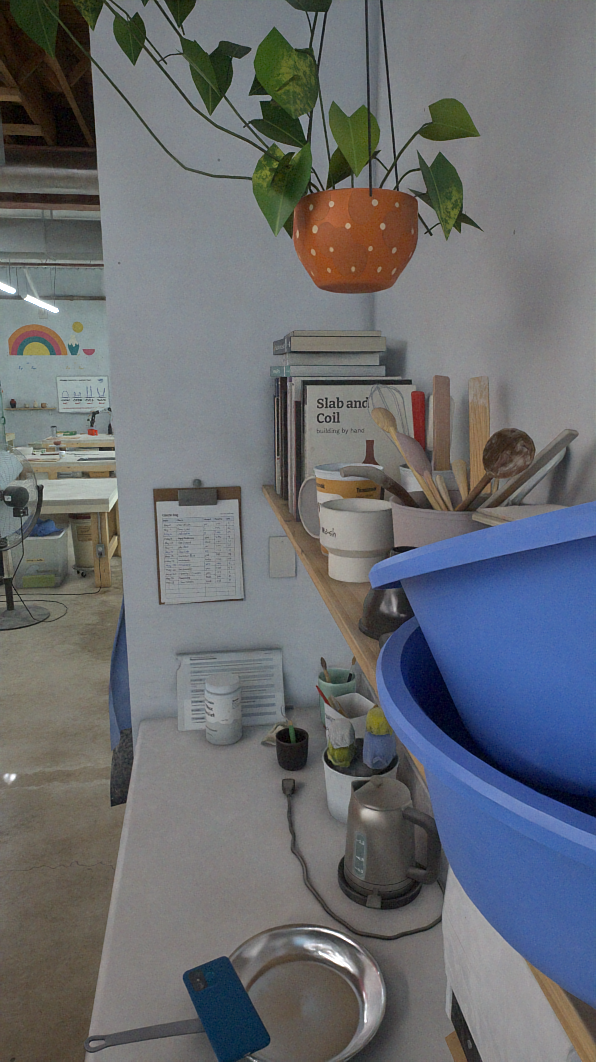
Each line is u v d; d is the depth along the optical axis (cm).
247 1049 96.8
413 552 32.4
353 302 184.3
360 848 129.4
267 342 183.3
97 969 223.5
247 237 177.2
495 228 109.4
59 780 327.7
